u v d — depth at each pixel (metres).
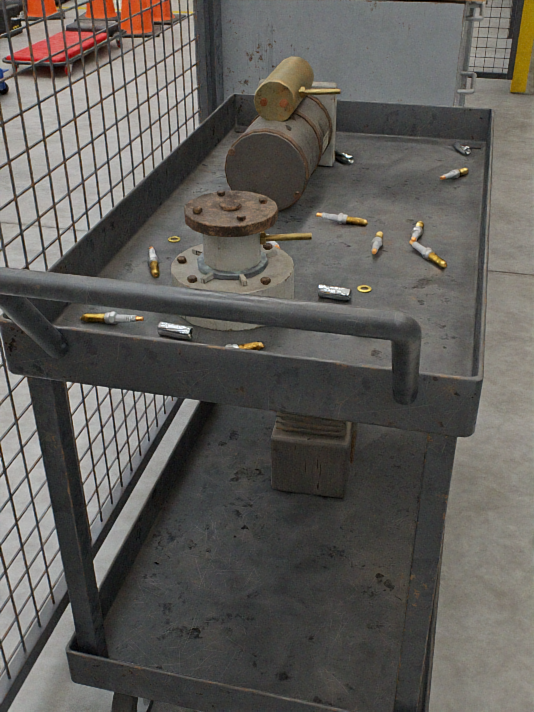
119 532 1.680
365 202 1.303
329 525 1.444
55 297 0.697
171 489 1.524
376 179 1.390
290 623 1.265
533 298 2.511
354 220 1.223
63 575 1.435
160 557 1.383
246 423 1.696
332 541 1.411
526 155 3.625
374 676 1.184
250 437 1.656
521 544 1.644
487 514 1.717
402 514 1.466
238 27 1.808
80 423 1.993
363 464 1.583
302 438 1.446
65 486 0.994
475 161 1.463
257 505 1.488
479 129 1.538
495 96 4.440
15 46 5.582
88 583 1.090
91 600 1.108
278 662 1.206
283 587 1.326
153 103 4.370
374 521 1.452
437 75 1.760
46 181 3.392
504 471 1.832
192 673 1.191
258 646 1.230
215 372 0.832
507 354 2.243
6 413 2.029
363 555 1.383
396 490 1.520
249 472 1.565
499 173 3.435
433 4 1.690
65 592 1.403
